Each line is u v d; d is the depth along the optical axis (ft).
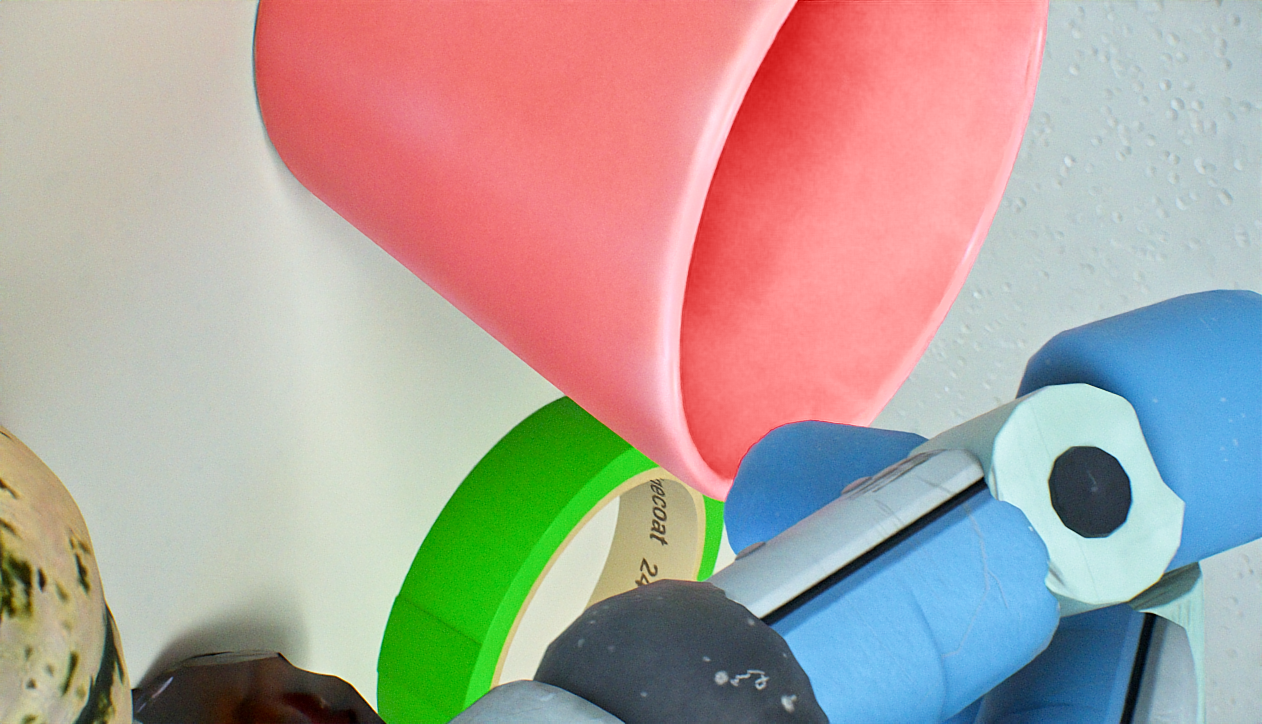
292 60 1.037
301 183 1.123
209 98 1.055
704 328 1.155
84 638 0.810
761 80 1.194
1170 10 1.462
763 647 0.373
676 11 0.876
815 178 1.185
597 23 0.898
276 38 1.043
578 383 0.978
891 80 1.155
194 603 1.224
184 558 1.197
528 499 1.403
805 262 1.176
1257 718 1.691
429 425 1.358
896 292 1.160
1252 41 1.434
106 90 0.993
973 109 1.139
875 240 1.170
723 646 0.369
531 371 1.440
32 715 0.782
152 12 0.997
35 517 0.802
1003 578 0.395
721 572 0.399
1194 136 1.494
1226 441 0.420
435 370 1.337
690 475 0.974
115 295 1.058
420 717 1.423
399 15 0.975
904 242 1.165
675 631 0.370
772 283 1.174
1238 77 1.452
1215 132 1.482
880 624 0.384
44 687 0.786
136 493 1.137
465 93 0.945
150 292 1.079
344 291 1.220
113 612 1.163
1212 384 0.422
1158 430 0.416
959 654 0.391
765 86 1.194
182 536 1.187
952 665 0.392
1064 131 1.560
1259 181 1.478
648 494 1.607
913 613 0.387
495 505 1.406
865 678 0.380
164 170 1.050
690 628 0.371
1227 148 1.482
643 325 0.898
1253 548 1.620
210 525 1.205
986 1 1.096
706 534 1.609
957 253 1.156
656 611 0.376
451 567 1.397
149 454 1.132
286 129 1.068
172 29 1.013
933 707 0.392
